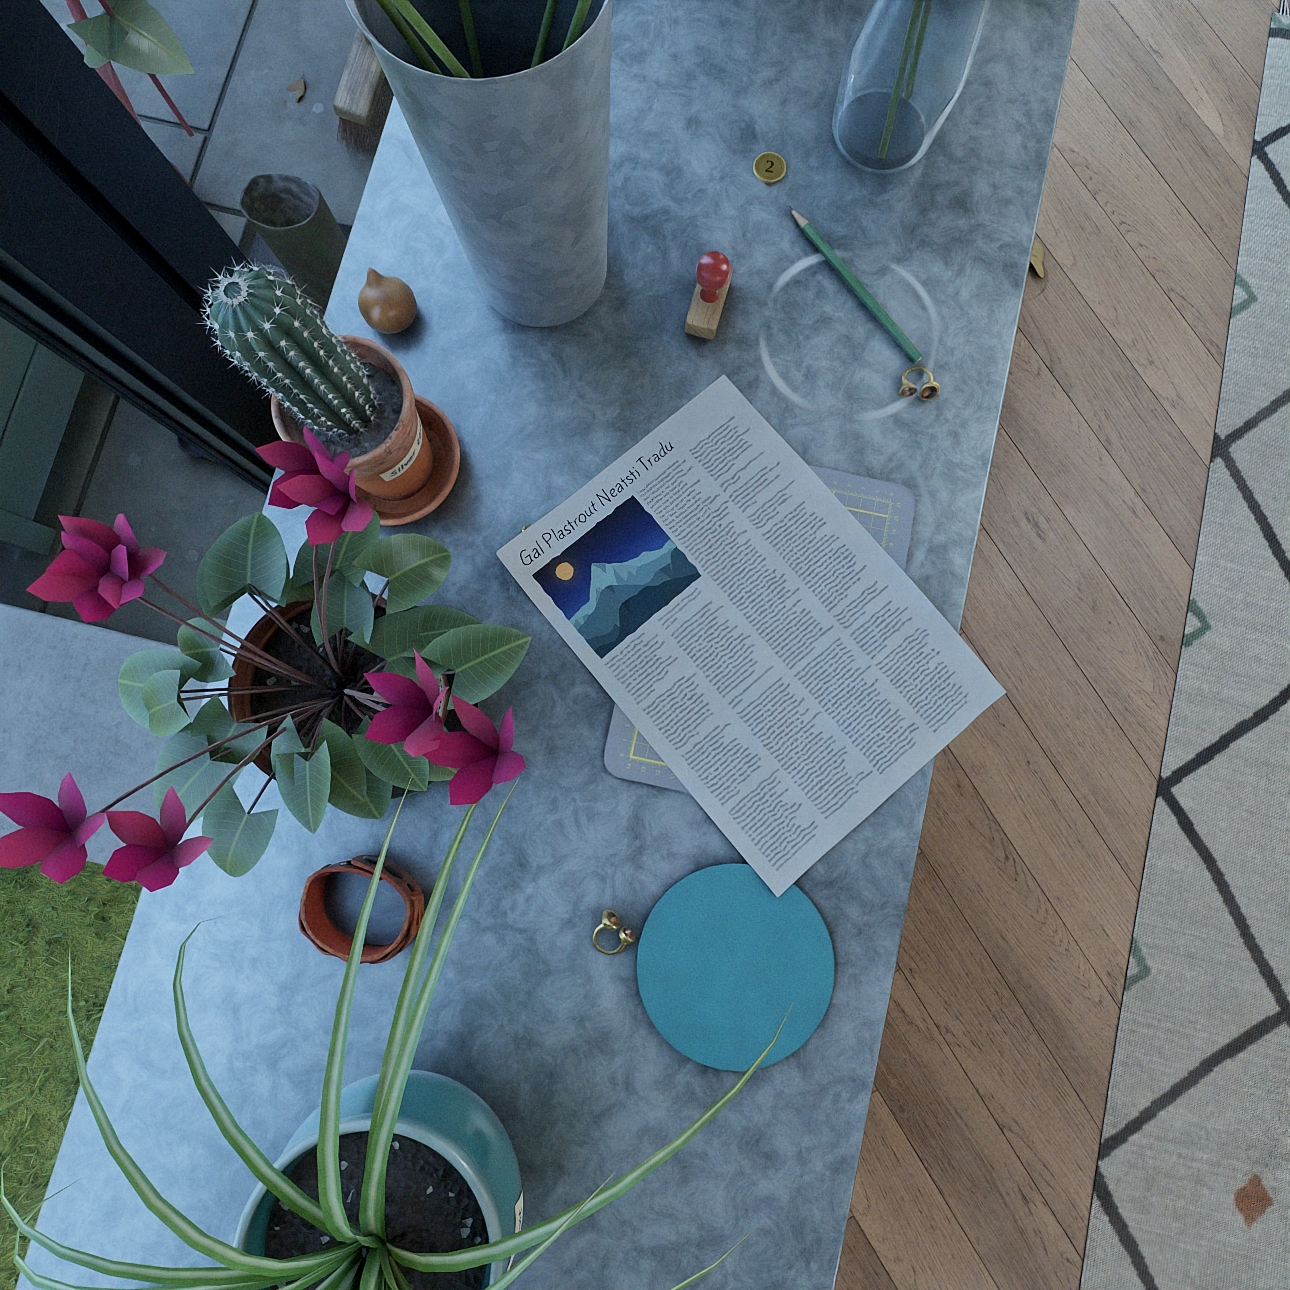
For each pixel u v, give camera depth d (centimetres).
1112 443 149.4
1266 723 141.8
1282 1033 134.8
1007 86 61.1
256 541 41.6
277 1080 51.2
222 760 42.9
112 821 35.3
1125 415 150.1
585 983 52.1
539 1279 49.7
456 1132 42.8
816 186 59.9
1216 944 136.7
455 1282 41.4
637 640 54.8
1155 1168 131.8
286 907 52.7
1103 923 137.6
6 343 127.9
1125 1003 135.6
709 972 51.7
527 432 57.2
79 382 144.2
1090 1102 133.7
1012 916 137.7
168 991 52.0
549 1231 32.5
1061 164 157.1
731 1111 51.1
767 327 58.4
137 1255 49.8
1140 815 140.1
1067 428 149.7
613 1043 51.6
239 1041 51.5
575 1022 51.8
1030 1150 132.6
